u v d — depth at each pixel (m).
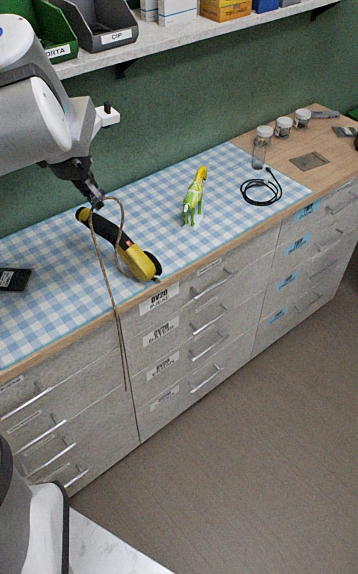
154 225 1.199
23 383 0.971
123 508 1.574
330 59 1.621
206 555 1.475
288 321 1.931
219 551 1.483
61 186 1.184
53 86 0.562
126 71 1.103
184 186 1.326
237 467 1.677
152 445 1.733
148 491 1.615
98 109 0.731
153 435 1.760
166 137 1.324
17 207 1.134
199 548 1.489
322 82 1.675
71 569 0.760
